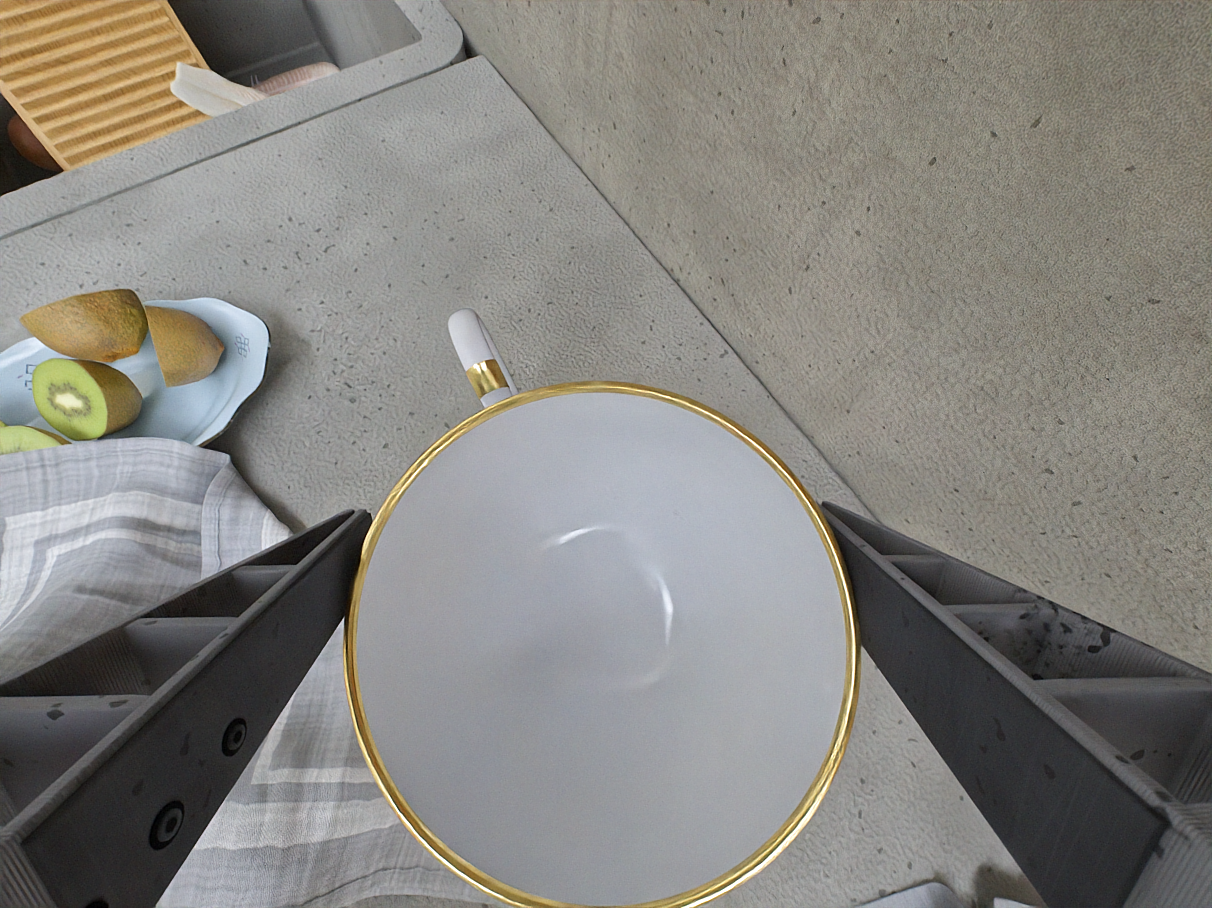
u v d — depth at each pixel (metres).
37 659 0.237
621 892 0.088
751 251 0.334
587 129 0.418
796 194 0.282
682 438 0.113
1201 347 0.176
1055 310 0.207
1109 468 0.222
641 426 0.115
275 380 0.370
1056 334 0.211
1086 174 0.177
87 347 0.306
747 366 0.406
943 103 0.202
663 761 0.114
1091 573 0.255
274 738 0.265
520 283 0.410
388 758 0.093
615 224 0.436
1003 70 0.181
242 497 0.328
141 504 0.300
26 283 0.381
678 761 0.113
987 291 0.225
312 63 0.866
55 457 0.301
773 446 0.380
